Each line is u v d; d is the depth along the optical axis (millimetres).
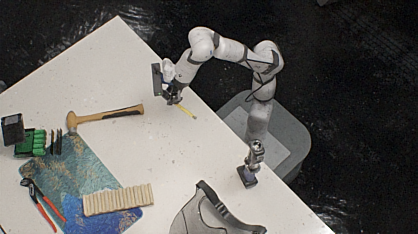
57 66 2066
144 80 2028
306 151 2340
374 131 2703
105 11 3099
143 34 3017
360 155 2643
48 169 1863
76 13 3097
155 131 1926
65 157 1883
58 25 3059
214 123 1936
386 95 2800
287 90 2826
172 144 1900
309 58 2918
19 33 3037
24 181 1836
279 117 2422
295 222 1759
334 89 2823
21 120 1798
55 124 1948
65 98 1998
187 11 3087
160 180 1837
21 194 1824
